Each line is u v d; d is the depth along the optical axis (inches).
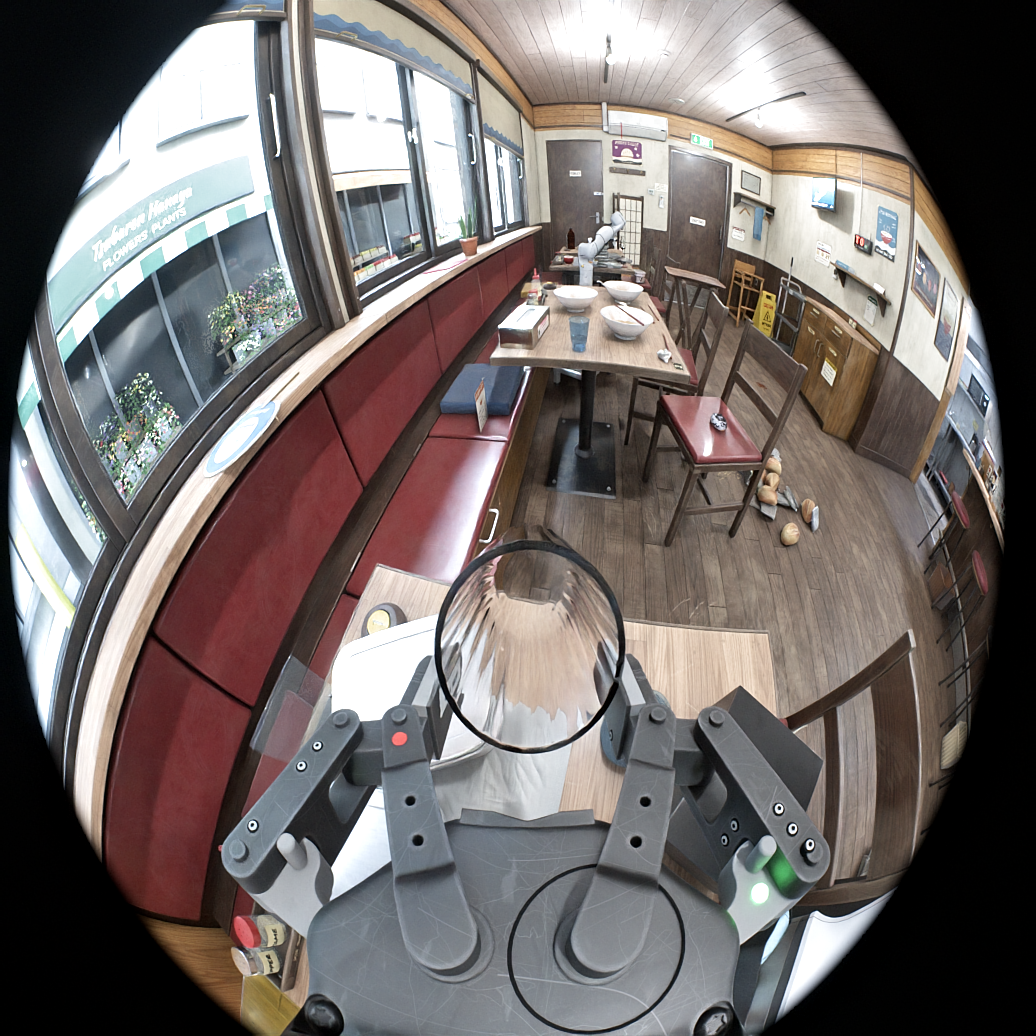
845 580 36.18
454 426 48.71
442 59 28.84
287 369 24.89
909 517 36.09
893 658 6.63
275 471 23.20
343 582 32.41
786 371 30.05
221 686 16.62
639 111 82.45
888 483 46.58
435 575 31.79
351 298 30.99
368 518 38.37
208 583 16.30
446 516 36.81
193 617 14.55
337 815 2.14
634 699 3.19
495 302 78.38
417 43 21.45
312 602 30.39
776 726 7.23
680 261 130.42
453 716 10.10
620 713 3.32
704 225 111.58
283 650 25.74
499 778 11.60
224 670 17.12
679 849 6.01
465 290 58.85
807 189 49.46
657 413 50.14
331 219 24.37
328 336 29.22
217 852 10.51
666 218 116.71
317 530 29.41
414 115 32.14
